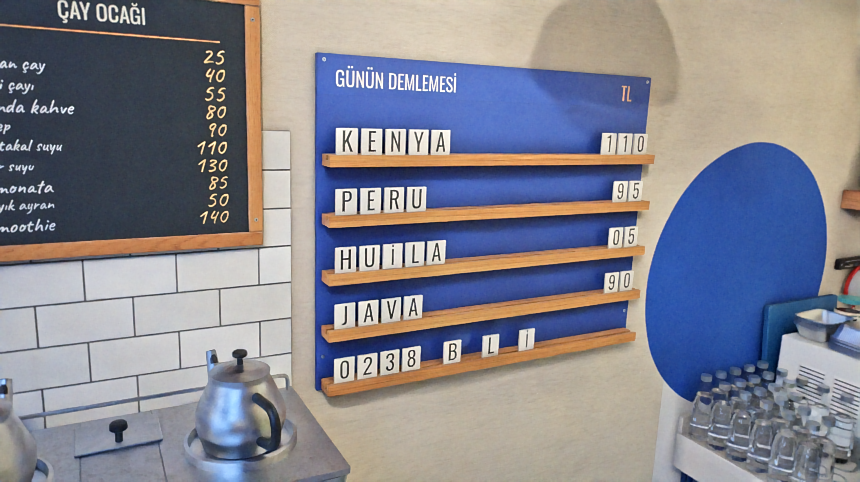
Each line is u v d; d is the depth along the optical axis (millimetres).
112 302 1144
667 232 1791
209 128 1151
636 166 1671
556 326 1647
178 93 1116
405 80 1320
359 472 1467
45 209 1056
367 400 1440
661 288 1824
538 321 1615
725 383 1862
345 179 1301
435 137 1340
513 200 1507
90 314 1131
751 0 1771
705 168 1813
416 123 1351
